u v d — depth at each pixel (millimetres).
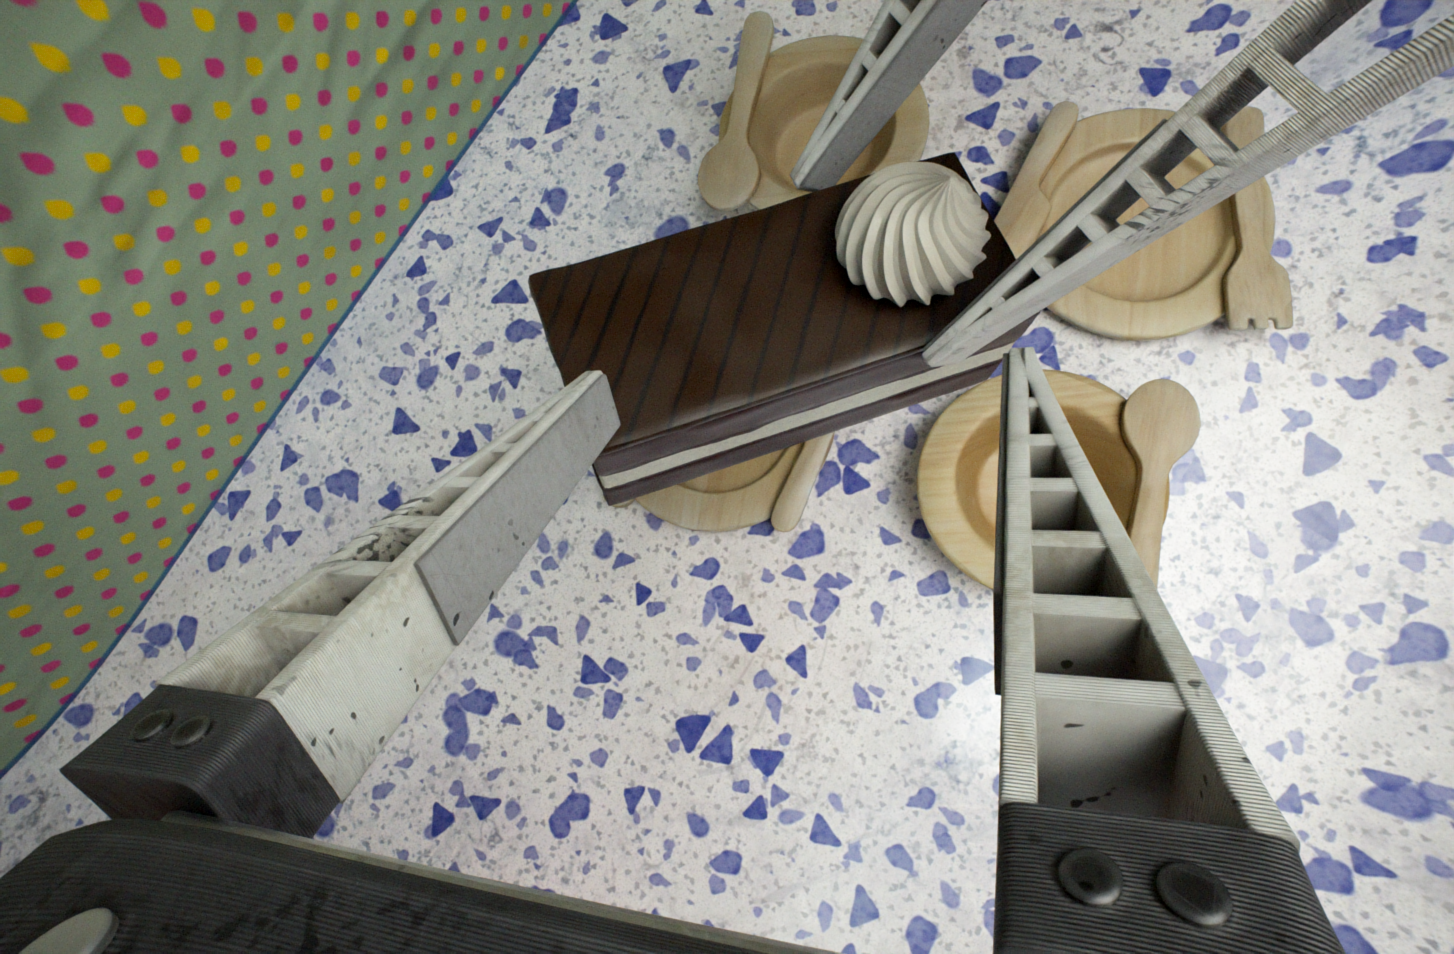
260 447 508
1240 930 54
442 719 455
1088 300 415
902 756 406
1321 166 416
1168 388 378
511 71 509
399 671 113
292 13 375
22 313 357
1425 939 358
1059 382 393
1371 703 372
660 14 507
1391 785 366
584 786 433
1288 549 389
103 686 500
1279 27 134
